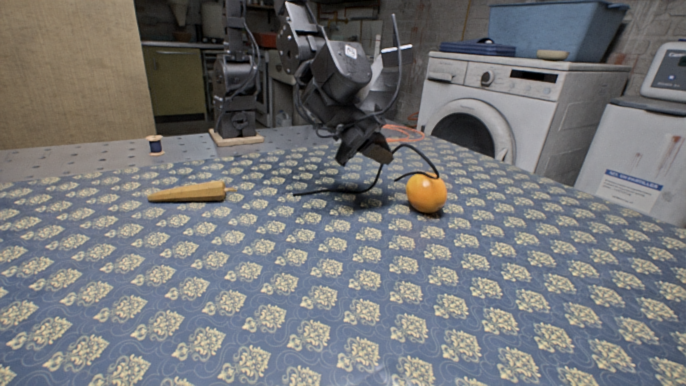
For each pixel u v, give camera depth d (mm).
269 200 535
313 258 402
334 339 295
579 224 527
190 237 426
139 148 724
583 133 1268
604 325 332
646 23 1287
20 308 304
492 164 776
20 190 512
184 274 361
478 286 374
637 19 1305
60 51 880
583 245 469
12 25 814
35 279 339
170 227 444
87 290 330
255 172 639
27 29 831
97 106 971
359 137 445
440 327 316
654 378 280
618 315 346
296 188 584
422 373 270
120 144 740
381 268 392
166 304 320
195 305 321
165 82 3454
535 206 579
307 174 646
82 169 601
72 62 902
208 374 258
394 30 421
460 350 293
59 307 308
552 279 394
